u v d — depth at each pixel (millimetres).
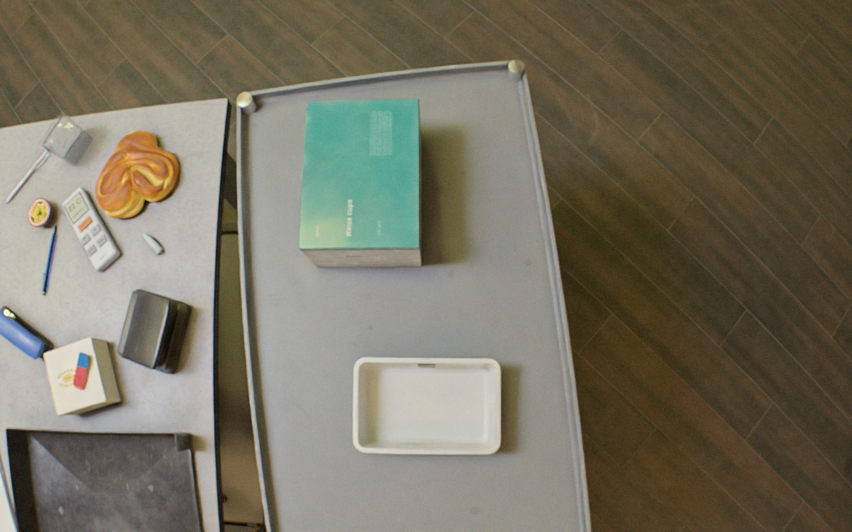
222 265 1527
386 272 895
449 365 836
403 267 896
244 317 858
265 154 933
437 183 923
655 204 1804
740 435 1655
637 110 1870
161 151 960
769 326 1724
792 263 1767
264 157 932
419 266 897
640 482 1630
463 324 879
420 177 868
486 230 908
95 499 857
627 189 1813
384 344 873
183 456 878
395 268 896
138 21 1948
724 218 1796
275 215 912
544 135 1848
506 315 882
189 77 1894
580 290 1749
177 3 1961
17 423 883
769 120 1871
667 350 1712
